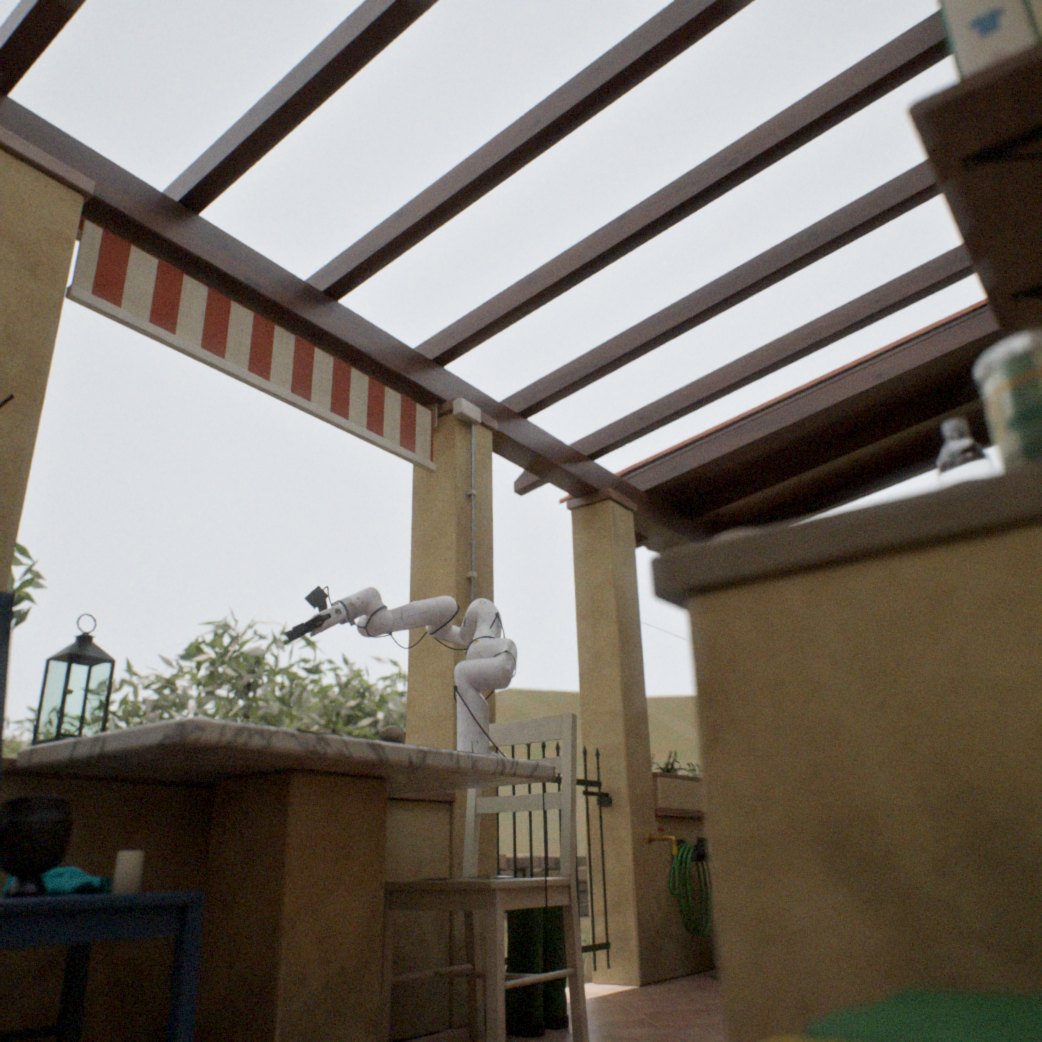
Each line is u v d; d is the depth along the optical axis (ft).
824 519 3.248
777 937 2.972
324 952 6.625
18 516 6.976
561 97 9.082
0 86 7.892
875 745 2.955
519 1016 9.035
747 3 8.214
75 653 6.906
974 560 2.931
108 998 6.720
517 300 11.544
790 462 17.235
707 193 10.245
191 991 5.332
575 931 8.559
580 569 15.083
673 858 13.970
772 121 9.857
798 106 9.700
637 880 13.005
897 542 3.070
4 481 6.952
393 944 9.080
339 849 6.963
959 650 2.882
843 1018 2.104
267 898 6.558
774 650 3.257
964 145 3.598
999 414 3.143
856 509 3.189
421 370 11.921
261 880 6.651
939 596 2.966
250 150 8.851
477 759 7.396
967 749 2.789
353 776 7.267
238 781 7.135
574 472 14.655
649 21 8.607
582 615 14.793
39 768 6.378
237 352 9.561
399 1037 8.862
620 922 12.875
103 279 8.429
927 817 2.803
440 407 12.238
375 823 7.325
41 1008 6.337
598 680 14.250
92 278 8.336
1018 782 2.681
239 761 6.240
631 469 17.058
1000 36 3.500
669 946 13.385
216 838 7.101
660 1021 9.634
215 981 6.644
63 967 6.517
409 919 9.333
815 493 18.833
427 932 9.495
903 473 17.842
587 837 12.965
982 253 4.243
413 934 9.329
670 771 14.757
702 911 14.177
